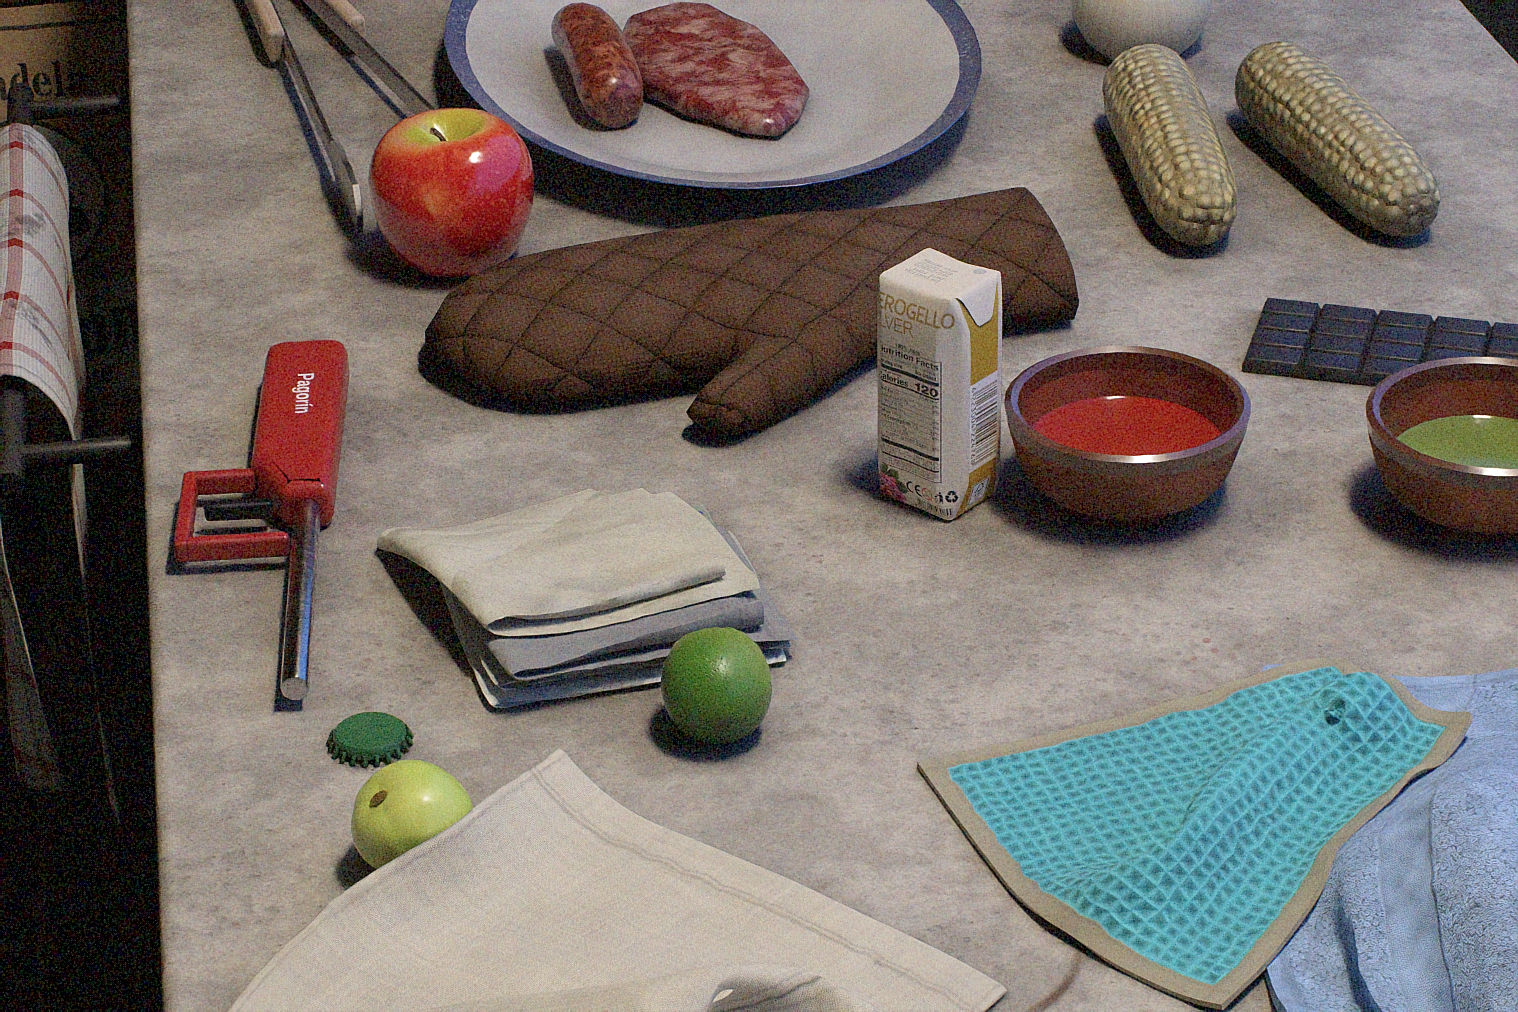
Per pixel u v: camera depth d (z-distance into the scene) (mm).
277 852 1241
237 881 1226
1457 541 1410
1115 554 1406
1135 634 1354
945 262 1409
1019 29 1883
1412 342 1546
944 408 1403
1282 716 1252
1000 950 1183
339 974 1172
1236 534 1418
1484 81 1809
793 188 1714
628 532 1397
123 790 2863
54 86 3161
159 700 1330
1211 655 1340
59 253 1758
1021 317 1566
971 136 1763
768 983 1090
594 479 1468
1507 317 1579
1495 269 1621
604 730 1304
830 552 1412
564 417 1516
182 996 1171
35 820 2828
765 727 1303
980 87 1817
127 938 2689
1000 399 1422
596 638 1330
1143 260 1637
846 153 1712
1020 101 1800
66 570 3168
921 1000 1155
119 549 3198
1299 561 1399
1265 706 1295
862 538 1422
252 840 1248
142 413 1534
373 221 1691
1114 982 1167
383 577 1403
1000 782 1265
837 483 1461
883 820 1250
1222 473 1407
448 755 1292
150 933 2694
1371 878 1166
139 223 1697
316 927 1178
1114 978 1169
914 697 1319
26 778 1749
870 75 1824
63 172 1844
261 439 1460
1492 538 1407
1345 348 1542
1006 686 1324
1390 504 1436
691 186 1719
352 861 1235
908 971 1169
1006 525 1428
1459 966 1118
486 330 1524
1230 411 1429
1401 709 1261
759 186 1653
